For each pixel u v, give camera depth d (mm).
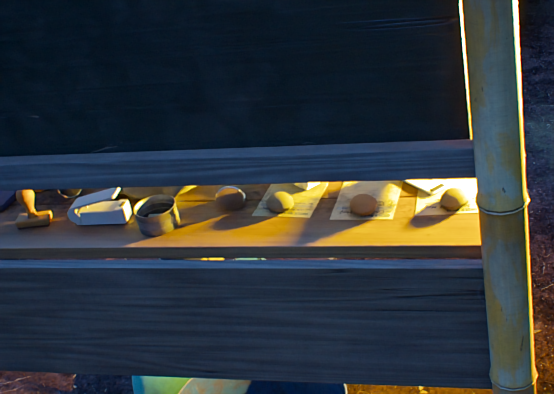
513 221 1331
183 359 1698
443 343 1536
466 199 1536
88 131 1506
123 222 1685
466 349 1531
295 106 1393
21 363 1808
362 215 1570
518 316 1416
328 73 1351
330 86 1361
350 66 1337
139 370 1741
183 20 1361
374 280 1501
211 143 1463
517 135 1271
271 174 1433
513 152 1279
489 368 1541
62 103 1489
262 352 1643
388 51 1311
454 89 1318
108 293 1655
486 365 1539
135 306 1656
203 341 1662
